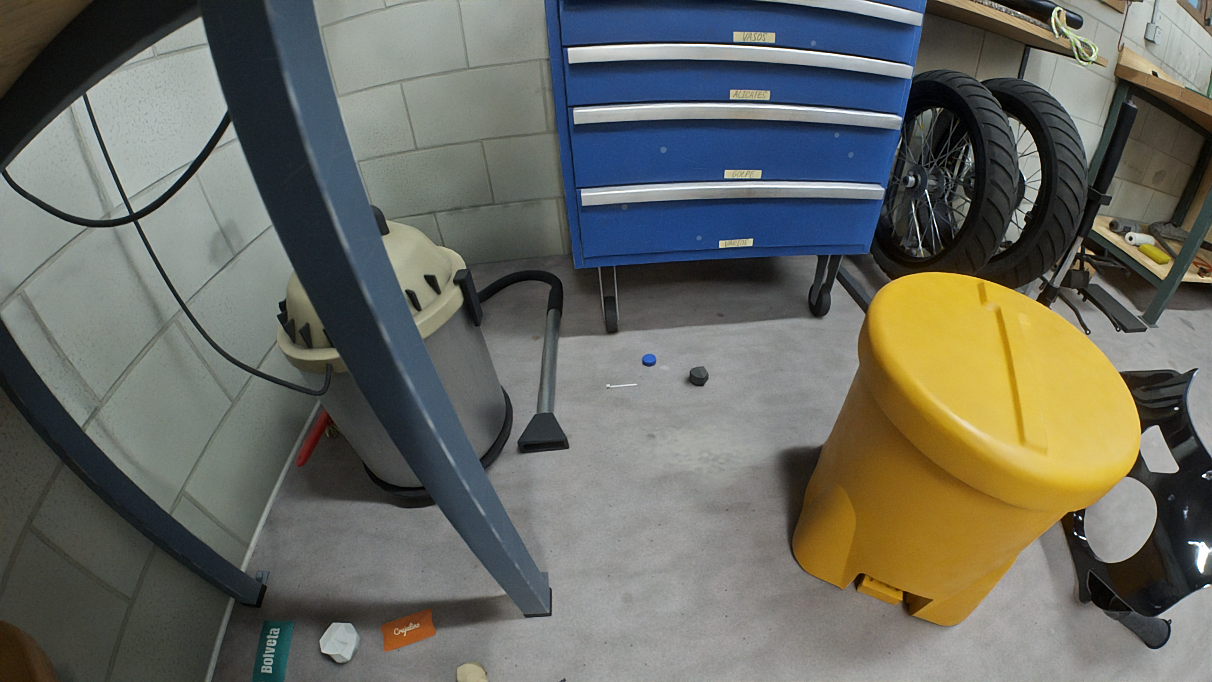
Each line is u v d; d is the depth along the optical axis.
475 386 0.667
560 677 0.514
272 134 0.144
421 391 0.269
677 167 0.766
